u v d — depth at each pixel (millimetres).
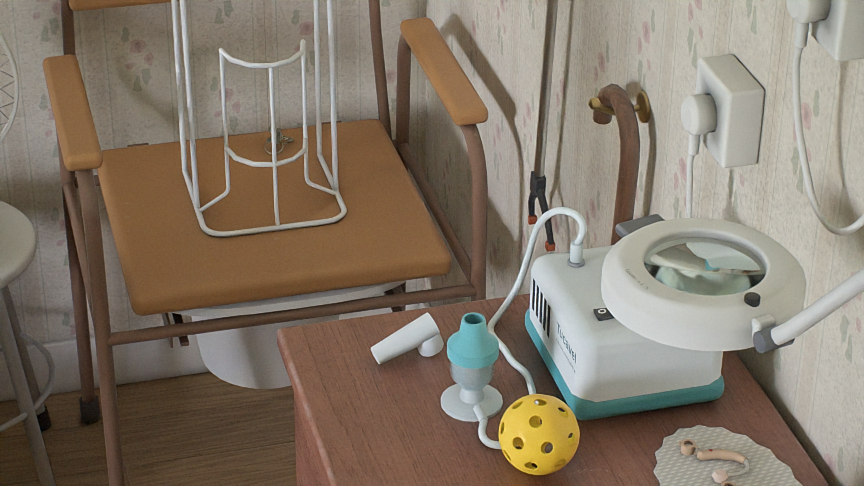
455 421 1894
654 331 1568
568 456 1798
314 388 1938
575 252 1941
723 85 1884
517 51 2676
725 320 1552
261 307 2678
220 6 3048
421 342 1969
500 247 2891
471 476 1822
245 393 3325
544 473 1804
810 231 1821
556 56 2508
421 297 2735
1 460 3163
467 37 2921
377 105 3210
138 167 2902
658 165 2194
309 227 2762
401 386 1942
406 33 2886
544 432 1781
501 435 1805
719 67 1916
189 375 3368
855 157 1710
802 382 1883
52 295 3232
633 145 2169
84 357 3176
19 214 2942
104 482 3118
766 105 1882
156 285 2631
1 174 3097
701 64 1928
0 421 3252
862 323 1739
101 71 3052
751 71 1907
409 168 3049
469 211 3041
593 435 1877
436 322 2039
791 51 1811
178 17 3040
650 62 2177
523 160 2715
